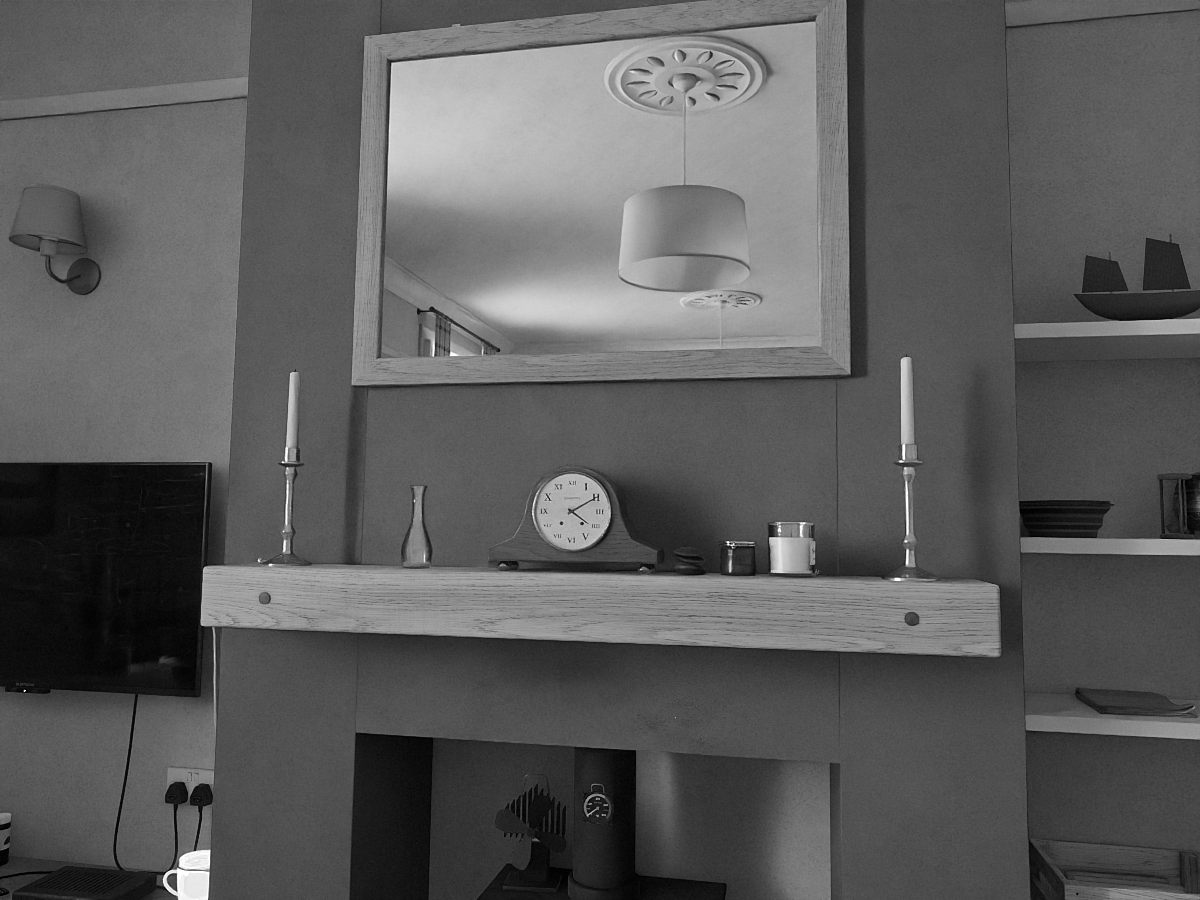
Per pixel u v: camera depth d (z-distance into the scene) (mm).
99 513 2250
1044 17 1968
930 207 1602
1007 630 1515
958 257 1585
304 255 1845
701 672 1610
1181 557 1830
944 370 1573
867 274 1614
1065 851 1755
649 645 1632
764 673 1588
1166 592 1830
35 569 2273
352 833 1717
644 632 1468
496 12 1807
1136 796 1808
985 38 1609
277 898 1733
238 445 1837
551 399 1712
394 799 1901
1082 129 1943
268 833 1748
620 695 1635
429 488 1745
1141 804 1805
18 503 2300
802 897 1918
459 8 1824
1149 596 1836
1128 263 1900
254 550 1808
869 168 1630
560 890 1813
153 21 2450
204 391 2317
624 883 1762
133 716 2209
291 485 1706
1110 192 1920
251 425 1835
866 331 1605
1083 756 1834
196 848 2186
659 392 1671
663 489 1653
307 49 1887
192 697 2247
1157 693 1760
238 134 2365
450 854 2080
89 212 2437
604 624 1482
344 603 1577
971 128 1600
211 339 2327
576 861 1783
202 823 2211
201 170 2378
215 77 2395
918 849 1512
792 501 1605
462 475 1734
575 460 1692
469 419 1741
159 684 2174
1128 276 1898
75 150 2464
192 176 2382
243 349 1854
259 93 1901
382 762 1846
